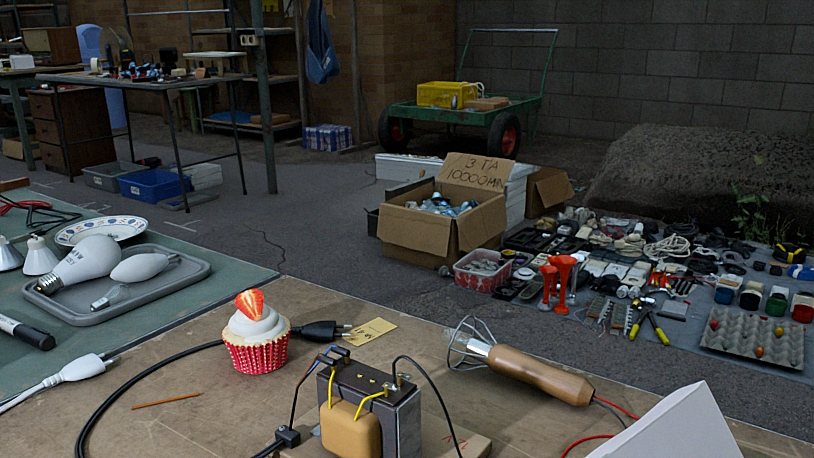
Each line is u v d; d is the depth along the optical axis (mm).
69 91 4189
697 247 2714
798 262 2604
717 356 1929
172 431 510
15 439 501
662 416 316
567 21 5014
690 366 1883
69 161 4131
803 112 4214
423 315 2248
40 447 491
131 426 517
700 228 3183
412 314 2254
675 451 311
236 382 578
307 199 3681
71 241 920
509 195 3010
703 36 4448
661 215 3200
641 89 4829
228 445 492
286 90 5585
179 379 584
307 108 5532
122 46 4151
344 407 433
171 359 613
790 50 4148
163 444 494
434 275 2583
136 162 4391
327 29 4708
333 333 646
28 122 5861
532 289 2373
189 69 3599
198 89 5663
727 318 2093
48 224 1039
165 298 754
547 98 5325
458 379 576
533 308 2274
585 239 2848
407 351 625
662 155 3478
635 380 1820
